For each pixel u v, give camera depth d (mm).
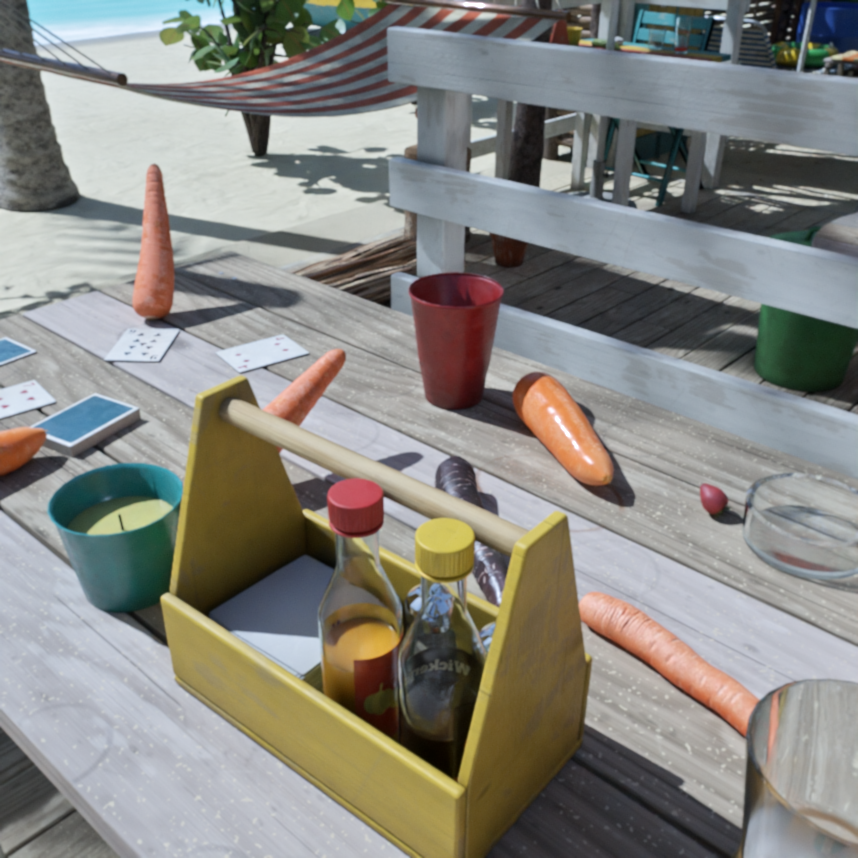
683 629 682
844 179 5244
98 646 665
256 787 561
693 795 557
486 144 4707
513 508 816
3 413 955
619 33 5099
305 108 2843
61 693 626
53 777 587
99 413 933
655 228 1279
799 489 843
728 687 599
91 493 721
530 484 848
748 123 1144
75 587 721
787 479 857
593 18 5085
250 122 5571
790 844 528
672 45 5334
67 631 679
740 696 592
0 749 1748
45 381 1022
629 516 805
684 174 5338
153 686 632
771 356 3017
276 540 657
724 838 531
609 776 570
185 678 618
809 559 754
